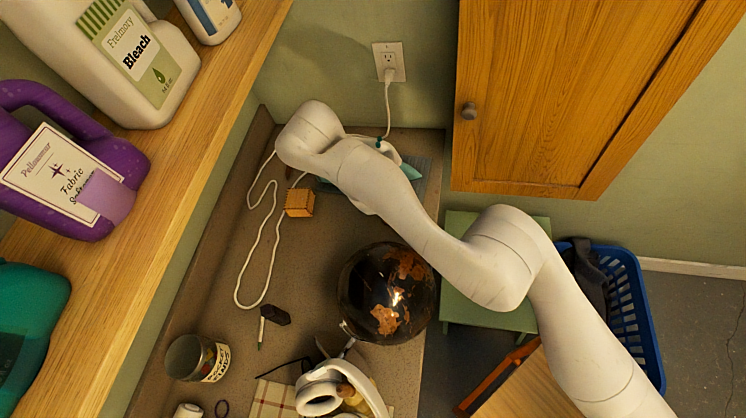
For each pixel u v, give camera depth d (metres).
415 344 0.719
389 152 0.623
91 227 0.404
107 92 0.447
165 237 0.414
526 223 0.381
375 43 0.780
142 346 0.697
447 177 1.211
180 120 0.515
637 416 0.385
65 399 0.335
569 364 0.400
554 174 0.859
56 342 0.368
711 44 0.503
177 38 0.514
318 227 0.899
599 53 0.558
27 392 0.345
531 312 1.308
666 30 0.506
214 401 0.731
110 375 0.355
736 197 1.011
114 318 0.370
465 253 0.365
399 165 0.859
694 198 1.053
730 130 0.806
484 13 0.529
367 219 0.885
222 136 0.502
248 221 0.946
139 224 0.429
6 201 0.332
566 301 0.400
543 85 0.634
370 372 0.669
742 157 0.871
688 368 1.334
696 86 0.725
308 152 0.482
